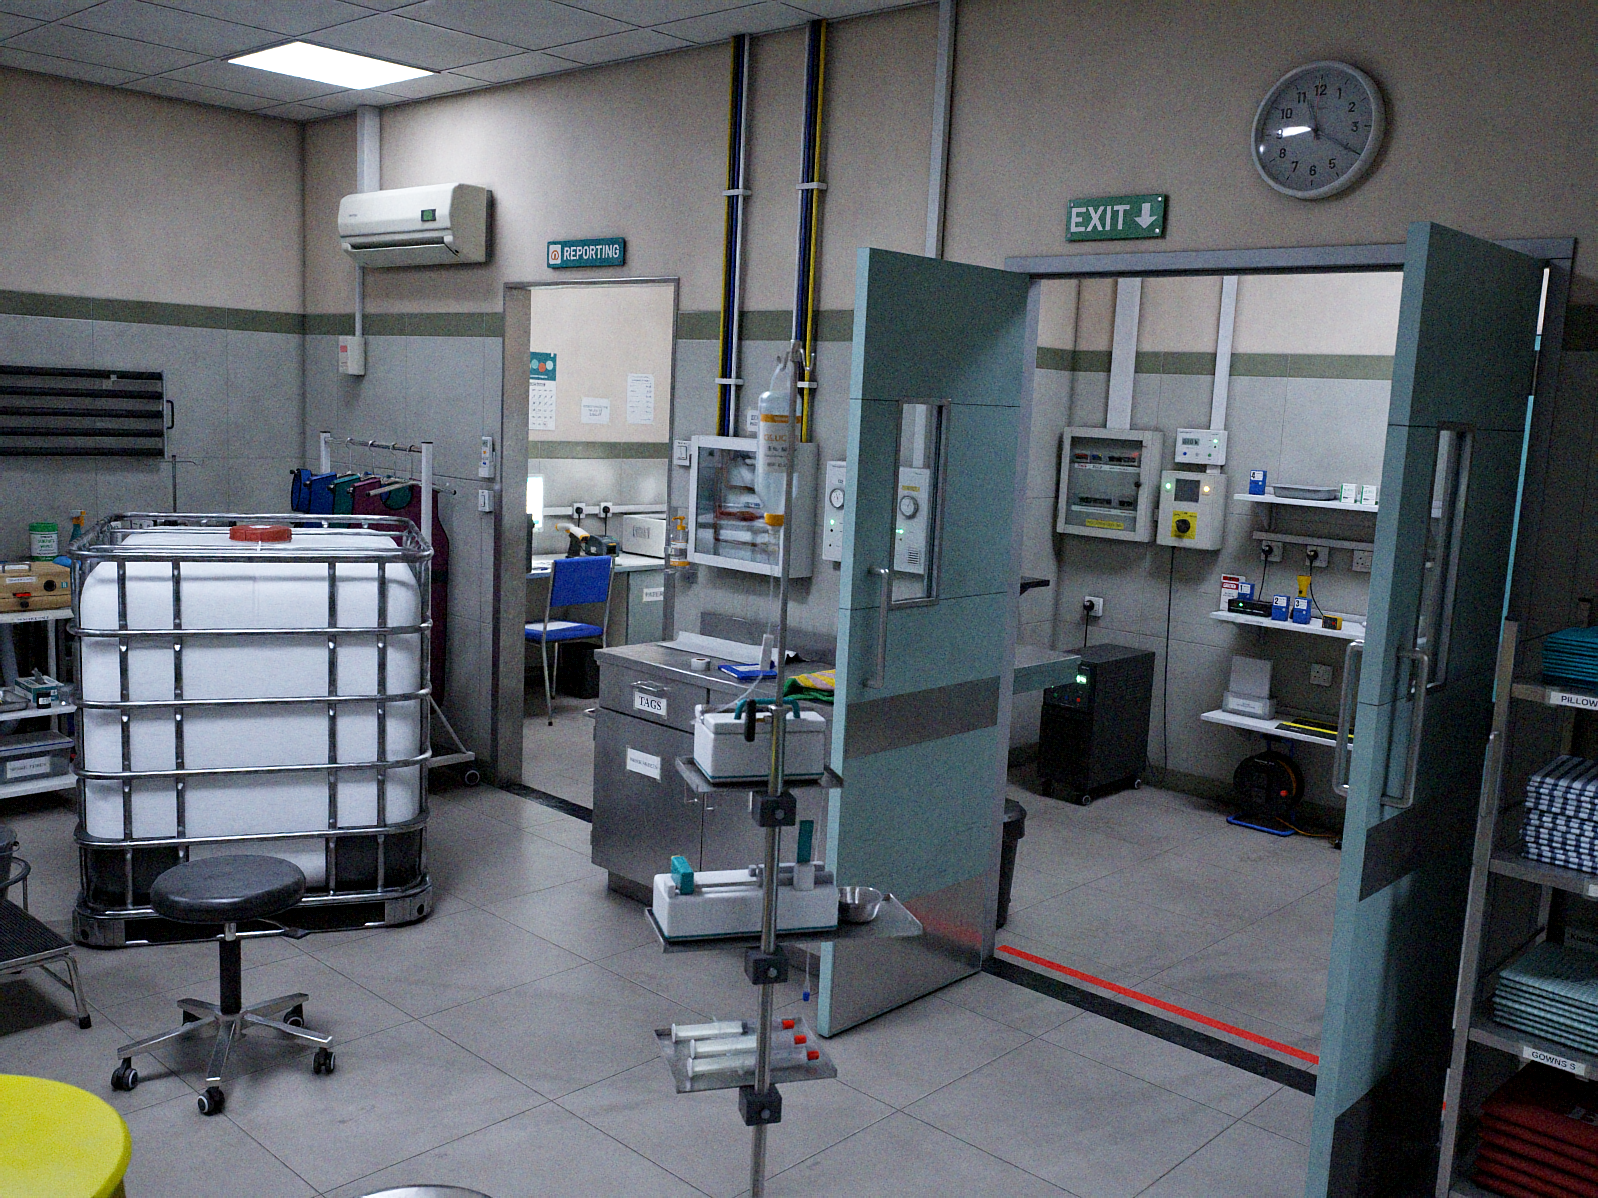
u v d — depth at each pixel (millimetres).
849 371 4532
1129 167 3812
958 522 3944
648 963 4282
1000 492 4072
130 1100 3338
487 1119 3332
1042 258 4007
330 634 4253
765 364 4783
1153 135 3757
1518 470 3181
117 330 6261
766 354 4777
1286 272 3577
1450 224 3267
